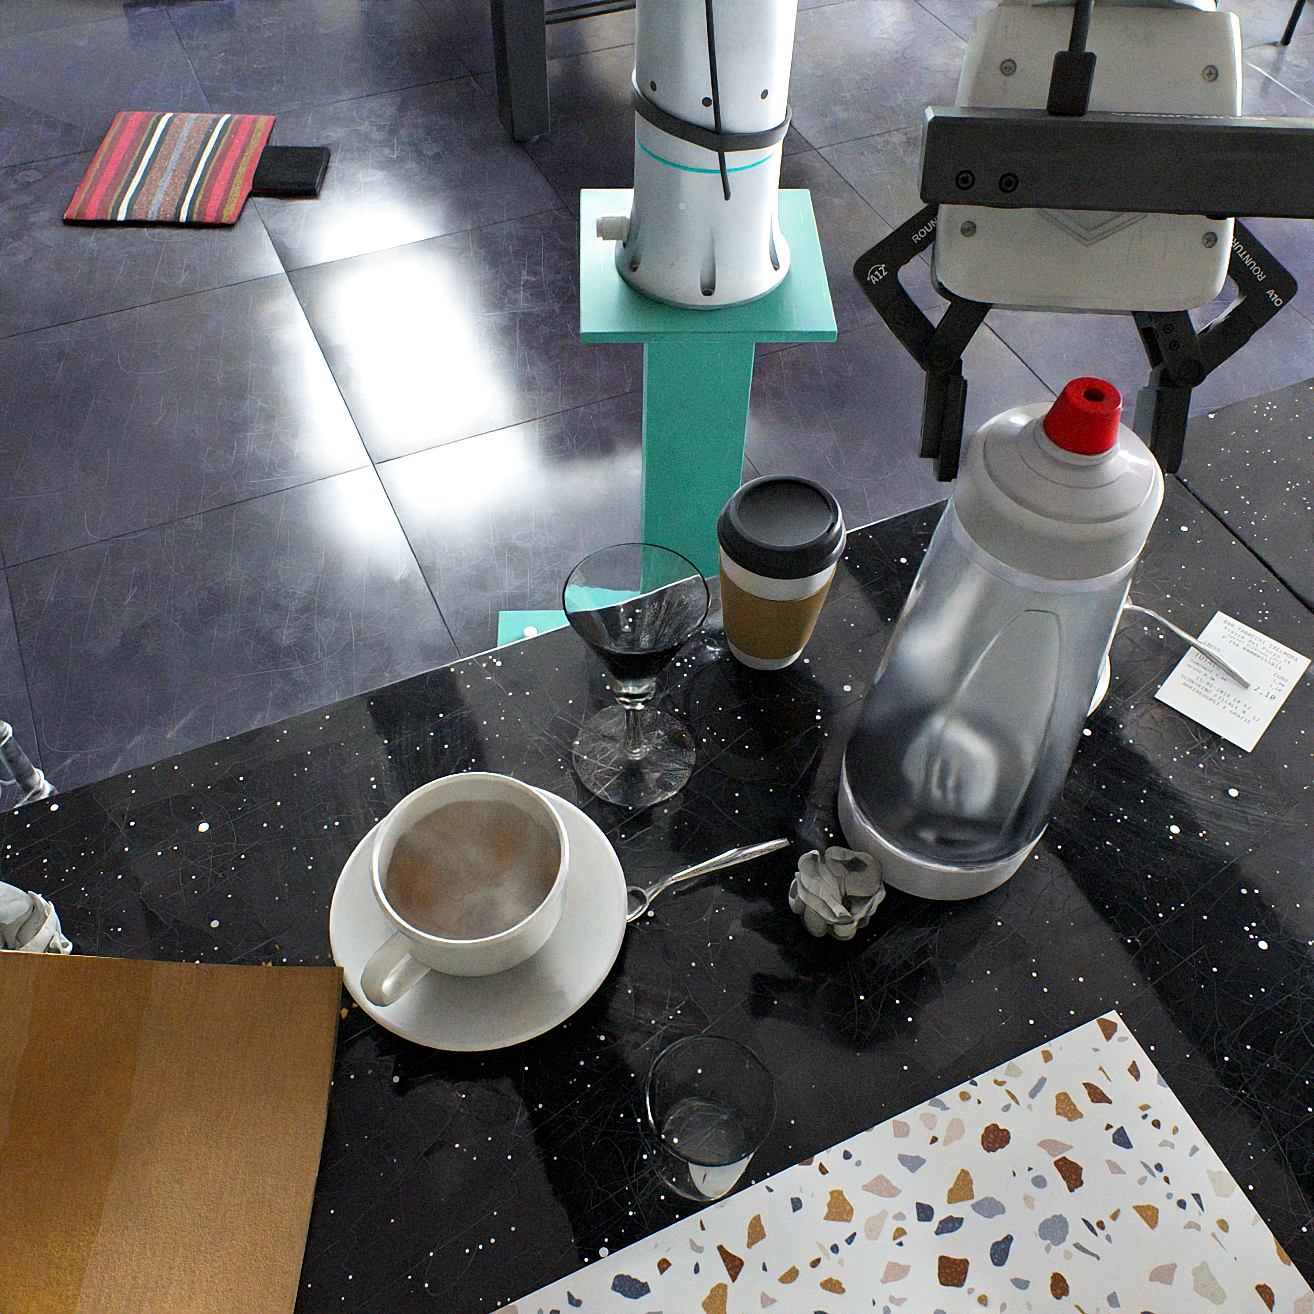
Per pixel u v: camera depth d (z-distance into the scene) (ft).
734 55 3.053
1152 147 1.251
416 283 8.034
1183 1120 1.808
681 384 3.904
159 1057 1.793
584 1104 1.807
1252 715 2.266
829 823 2.107
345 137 9.098
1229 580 2.472
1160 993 1.933
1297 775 2.190
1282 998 1.933
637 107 3.264
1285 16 10.646
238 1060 1.801
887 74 9.864
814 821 2.109
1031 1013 1.908
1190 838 2.106
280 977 1.846
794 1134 1.788
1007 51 1.404
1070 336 7.856
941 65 9.974
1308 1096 1.839
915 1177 1.750
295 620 6.282
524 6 8.299
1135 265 1.428
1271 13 10.674
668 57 3.093
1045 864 2.068
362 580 6.458
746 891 2.025
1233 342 1.493
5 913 1.918
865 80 9.797
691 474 4.212
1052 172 1.275
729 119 3.183
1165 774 2.184
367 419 7.223
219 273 8.051
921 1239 1.700
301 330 7.712
